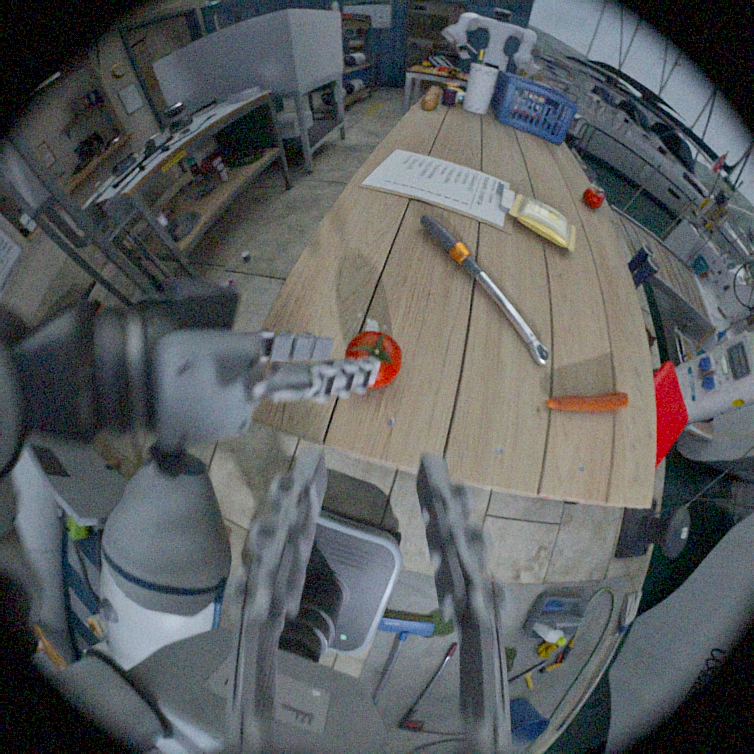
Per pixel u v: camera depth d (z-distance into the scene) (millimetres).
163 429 89
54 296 1071
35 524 362
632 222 1893
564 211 467
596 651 669
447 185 457
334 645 642
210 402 103
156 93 1368
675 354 2211
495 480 287
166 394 85
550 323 358
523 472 289
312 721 146
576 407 299
